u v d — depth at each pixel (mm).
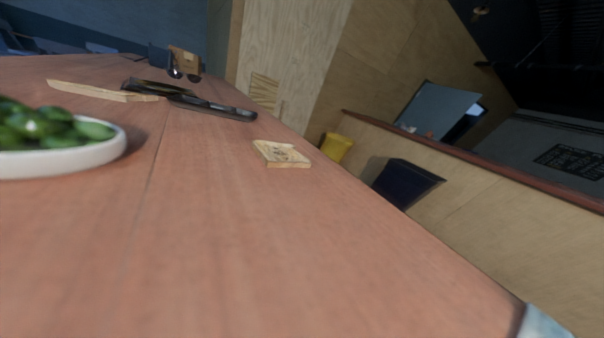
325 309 122
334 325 115
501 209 1497
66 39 2872
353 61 2371
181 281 112
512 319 158
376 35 2255
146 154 224
